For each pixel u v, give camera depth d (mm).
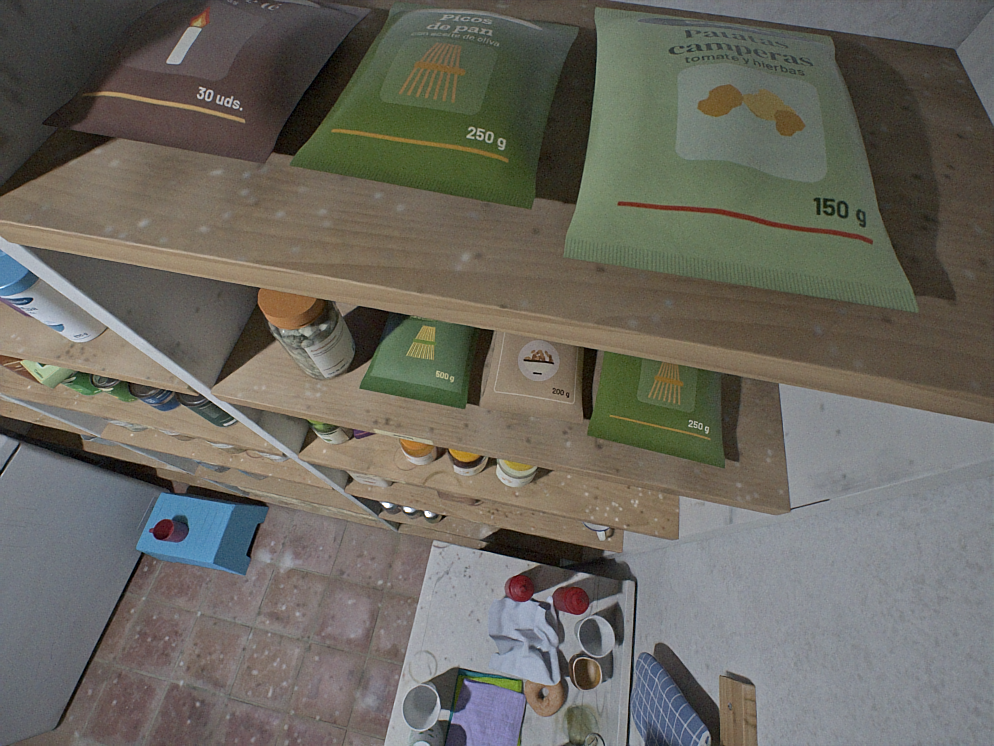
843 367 239
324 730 1656
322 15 332
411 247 272
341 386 549
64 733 1636
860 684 406
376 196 291
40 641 1492
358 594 1863
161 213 282
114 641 1772
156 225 278
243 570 1873
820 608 473
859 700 404
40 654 1500
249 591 1860
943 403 245
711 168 241
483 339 581
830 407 461
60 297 514
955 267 272
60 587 1532
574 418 522
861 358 242
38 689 1515
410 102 274
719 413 515
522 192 268
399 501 1095
